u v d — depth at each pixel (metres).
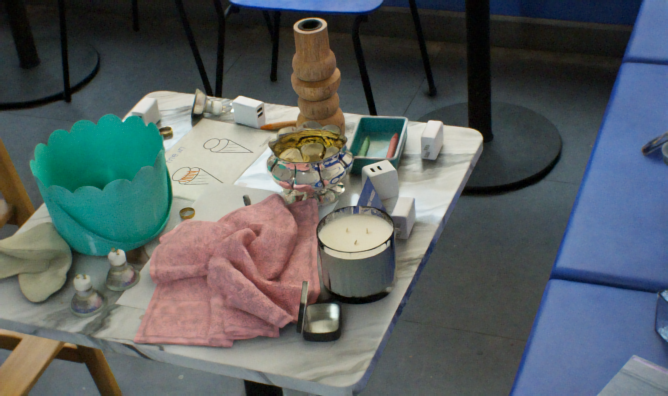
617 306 1.953
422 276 2.805
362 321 1.563
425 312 2.701
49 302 1.653
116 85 3.678
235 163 1.893
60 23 3.466
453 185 1.792
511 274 2.782
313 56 1.814
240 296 1.551
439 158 1.853
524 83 3.470
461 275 2.795
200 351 1.544
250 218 1.726
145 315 1.605
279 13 3.463
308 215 1.752
